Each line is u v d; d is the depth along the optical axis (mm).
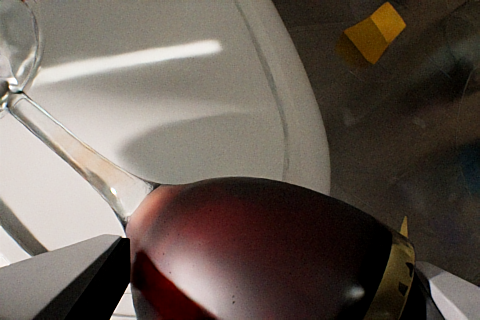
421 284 81
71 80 170
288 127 205
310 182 209
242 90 203
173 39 195
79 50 175
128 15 188
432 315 72
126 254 89
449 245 274
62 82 169
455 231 280
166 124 183
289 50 229
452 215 282
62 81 169
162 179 176
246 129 199
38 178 156
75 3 179
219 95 197
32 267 68
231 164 191
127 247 90
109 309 79
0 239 142
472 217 291
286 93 209
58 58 170
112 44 182
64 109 166
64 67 170
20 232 149
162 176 177
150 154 177
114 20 185
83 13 180
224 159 190
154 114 182
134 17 189
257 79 208
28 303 56
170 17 197
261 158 198
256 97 205
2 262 144
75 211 159
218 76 200
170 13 198
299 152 204
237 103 200
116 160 170
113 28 184
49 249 151
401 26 277
